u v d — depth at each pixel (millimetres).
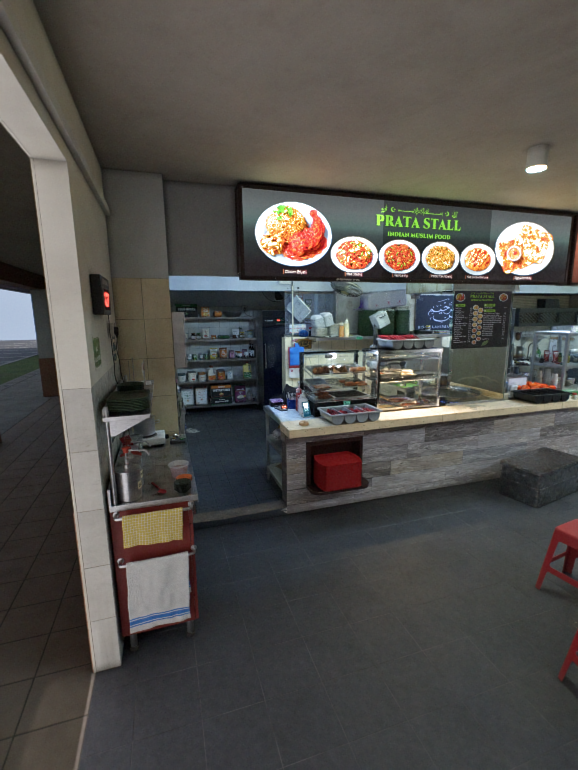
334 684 1949
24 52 1051
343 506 3756
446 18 1364
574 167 2782
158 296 2954
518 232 3843
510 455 4364
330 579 2722
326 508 3721
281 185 3096
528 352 7507
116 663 2056
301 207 3147
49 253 1646
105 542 1928
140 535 1966
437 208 3524
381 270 3461
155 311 2966
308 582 2694
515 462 3886
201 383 7227
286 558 2963
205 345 7637
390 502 3825
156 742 1693
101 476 1882
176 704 1858
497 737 1698
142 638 2241
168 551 2099
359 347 5730
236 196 3052
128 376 2987
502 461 3915
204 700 1875
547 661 2064
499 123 2123
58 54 1527
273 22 1373
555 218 3953
